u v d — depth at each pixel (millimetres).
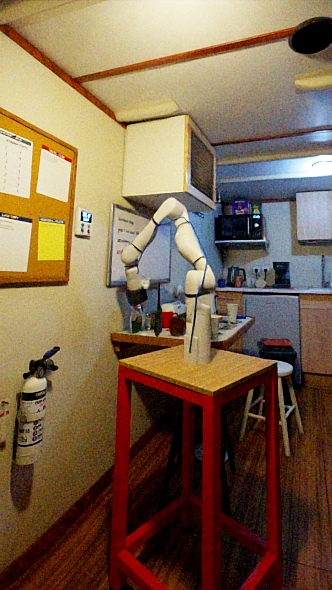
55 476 1245
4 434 1022
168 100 1594
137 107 1665
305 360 2899
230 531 1144
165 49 1228
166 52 1245
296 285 3548
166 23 1098
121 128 1803
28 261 1148
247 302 3105
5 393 1055
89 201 1512
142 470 1669
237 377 963
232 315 2150
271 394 1100
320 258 3506
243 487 1548
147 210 2069
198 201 1899
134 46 1213
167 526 1306
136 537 1090
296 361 2886
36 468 1162
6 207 1071
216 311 2321
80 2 1011
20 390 1110
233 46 1198
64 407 1305
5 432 1025
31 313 1168
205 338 1110
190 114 1743
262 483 1579
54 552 1172
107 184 1657
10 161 1091
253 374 1008
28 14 1028
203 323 1114
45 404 1212
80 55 1266
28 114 1188
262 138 2030
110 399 1607
